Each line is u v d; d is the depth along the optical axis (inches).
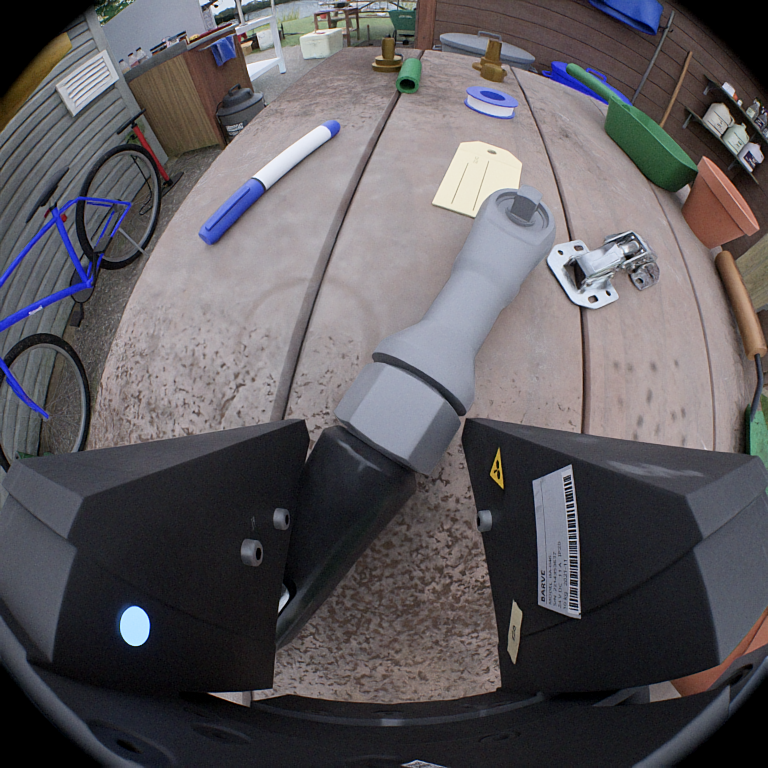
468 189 6.33
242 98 41.66
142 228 49.36
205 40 24.06
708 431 4.89
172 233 6.23
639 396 5.15
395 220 6.12
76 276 30.31
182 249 6.05
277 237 6.01
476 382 5.22
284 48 91.29
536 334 5.46
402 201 6.28
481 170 6.57
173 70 26.71
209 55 29.28
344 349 5.36
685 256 6.39
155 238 48.06
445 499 4.70
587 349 5.44
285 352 5.33
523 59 27.87
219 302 5.62
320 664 3.86
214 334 5.43
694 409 5.05
